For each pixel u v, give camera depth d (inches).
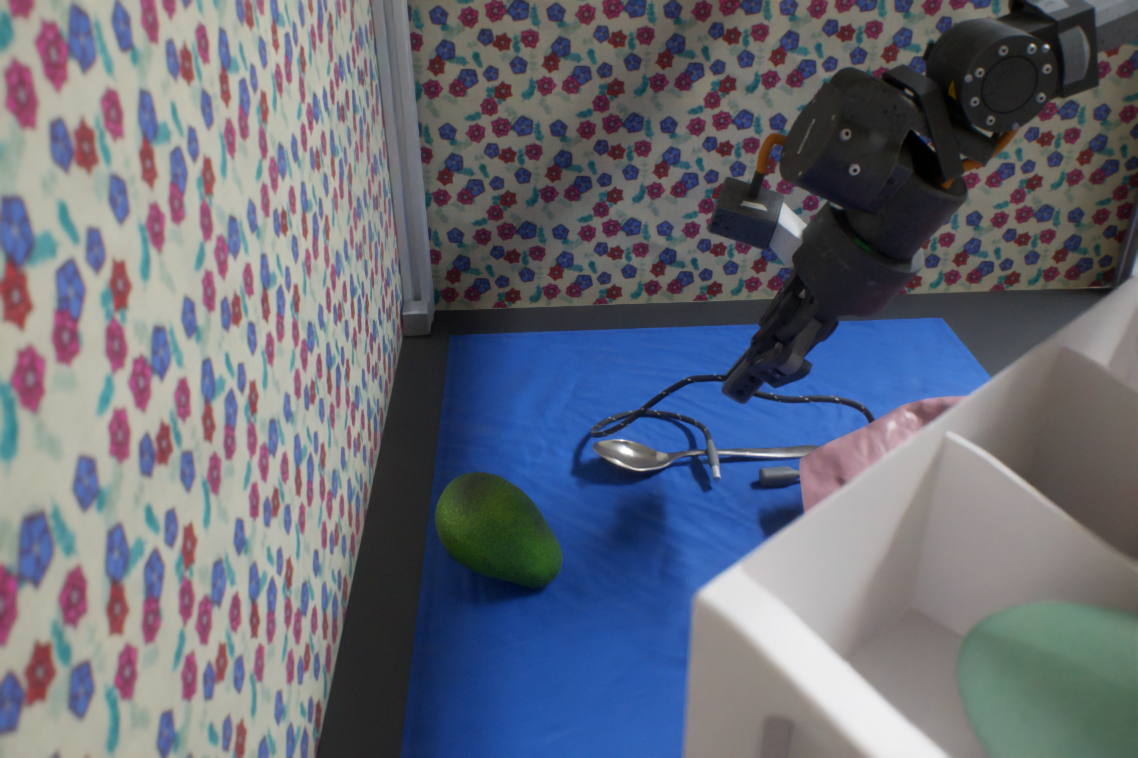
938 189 23.58
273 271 20.72
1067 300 42.65
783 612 8.93
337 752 23.01
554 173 40.05
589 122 39.08
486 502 26.21
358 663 25.38
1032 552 11.40
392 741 23.25
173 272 14.93
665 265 42.28
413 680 24.81
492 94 38.36
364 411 31.06
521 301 42.82
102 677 12.03
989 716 9.72
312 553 23.30
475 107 38.58
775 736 9.23
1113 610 9.82
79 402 11.70
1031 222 42.05
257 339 19.33
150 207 14.12
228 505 17.15
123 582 12.74
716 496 31.11
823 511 10.16
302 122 23.93
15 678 10.06
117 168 13.03
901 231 24.33
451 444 33.86
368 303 32.58
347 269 29.08
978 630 10.22
